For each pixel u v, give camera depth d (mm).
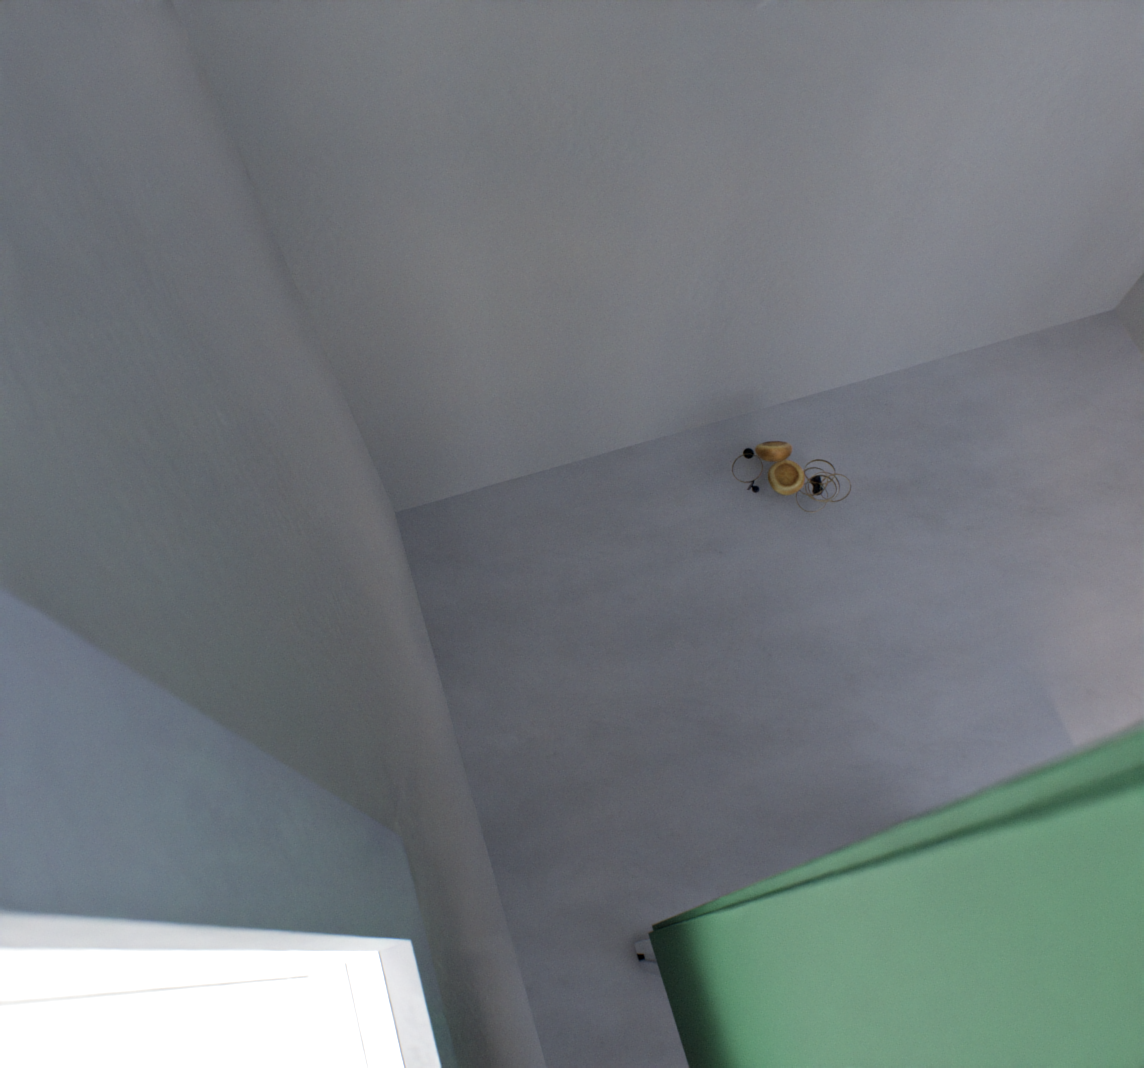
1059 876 144
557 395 1864
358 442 1658
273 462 750
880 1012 257
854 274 1808
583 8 1118
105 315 429
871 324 2000
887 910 227
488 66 1148
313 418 1103
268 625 567
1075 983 148
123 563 360
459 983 917
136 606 360
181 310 586
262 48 1039
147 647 359
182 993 402
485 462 2012
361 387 1642
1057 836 141
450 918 994
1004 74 1443
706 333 1831
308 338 1325
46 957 239
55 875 204
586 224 1451
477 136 1237
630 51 1193
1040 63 1446
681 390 1999
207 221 778
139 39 717
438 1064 576
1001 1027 181
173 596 407
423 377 1672
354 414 1707
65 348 366
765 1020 444
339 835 489
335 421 1356
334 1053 577
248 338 809
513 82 1180
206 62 1033
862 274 1817
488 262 1459
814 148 1459
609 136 1308
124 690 270
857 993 274
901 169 1570
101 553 341
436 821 1128
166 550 416
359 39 1065
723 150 1401
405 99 1153
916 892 205
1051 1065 164
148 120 660
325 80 1097
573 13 1120
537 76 1183
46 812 208
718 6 1174
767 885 387
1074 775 144
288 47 1047
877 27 1283
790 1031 391
